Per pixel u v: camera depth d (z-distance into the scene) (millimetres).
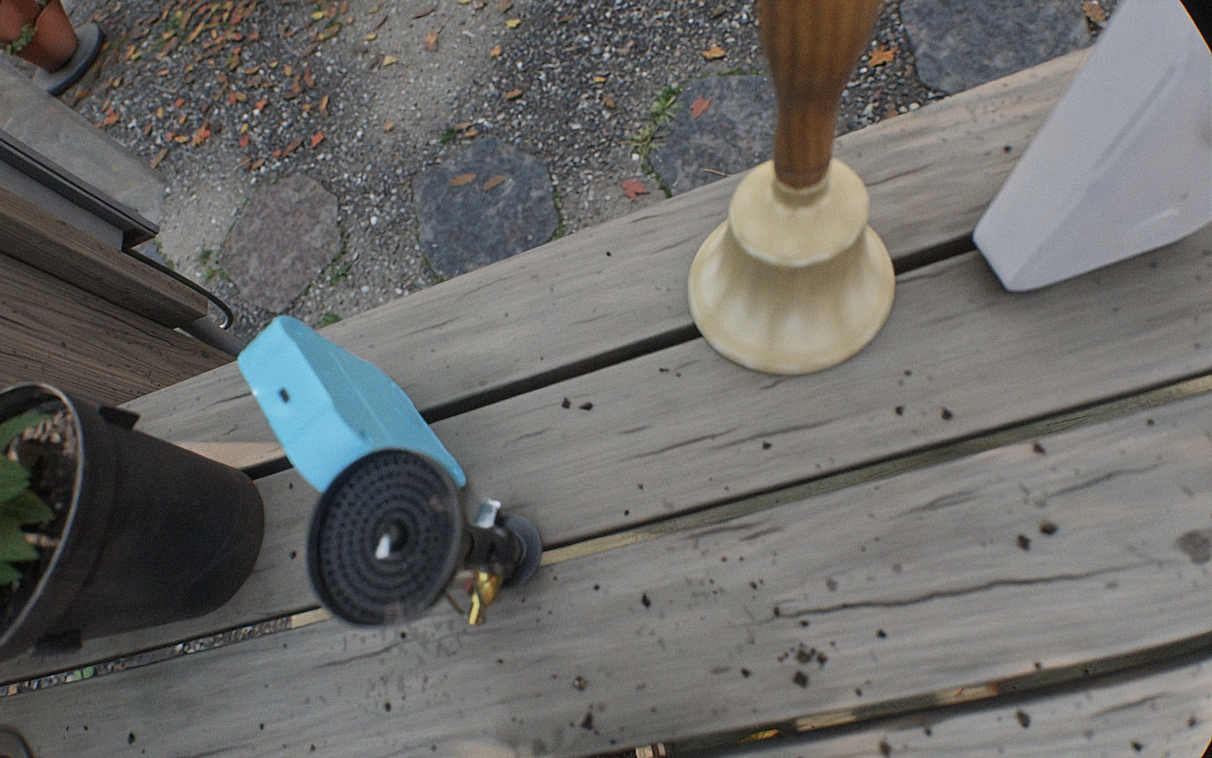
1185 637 153
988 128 221
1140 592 159
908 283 209
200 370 423
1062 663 159
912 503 184
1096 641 158
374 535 152
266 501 260
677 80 1333
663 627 193
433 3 1726
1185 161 133
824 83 120
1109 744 150
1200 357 174
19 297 314
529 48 1529
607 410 226
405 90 1616
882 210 222
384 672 216
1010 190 169
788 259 170
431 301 273
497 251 1301
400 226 1433
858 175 230
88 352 344
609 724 187
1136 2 110
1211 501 161
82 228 371
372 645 221
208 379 299
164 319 401
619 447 220
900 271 225
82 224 372
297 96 1774
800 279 176
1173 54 106
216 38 2057
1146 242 176
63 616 177
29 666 268
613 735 186
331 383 183
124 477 192
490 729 198
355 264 1428
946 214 214
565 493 220
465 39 1617
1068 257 171
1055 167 149
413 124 1553
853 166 232
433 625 217
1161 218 161
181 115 1935
